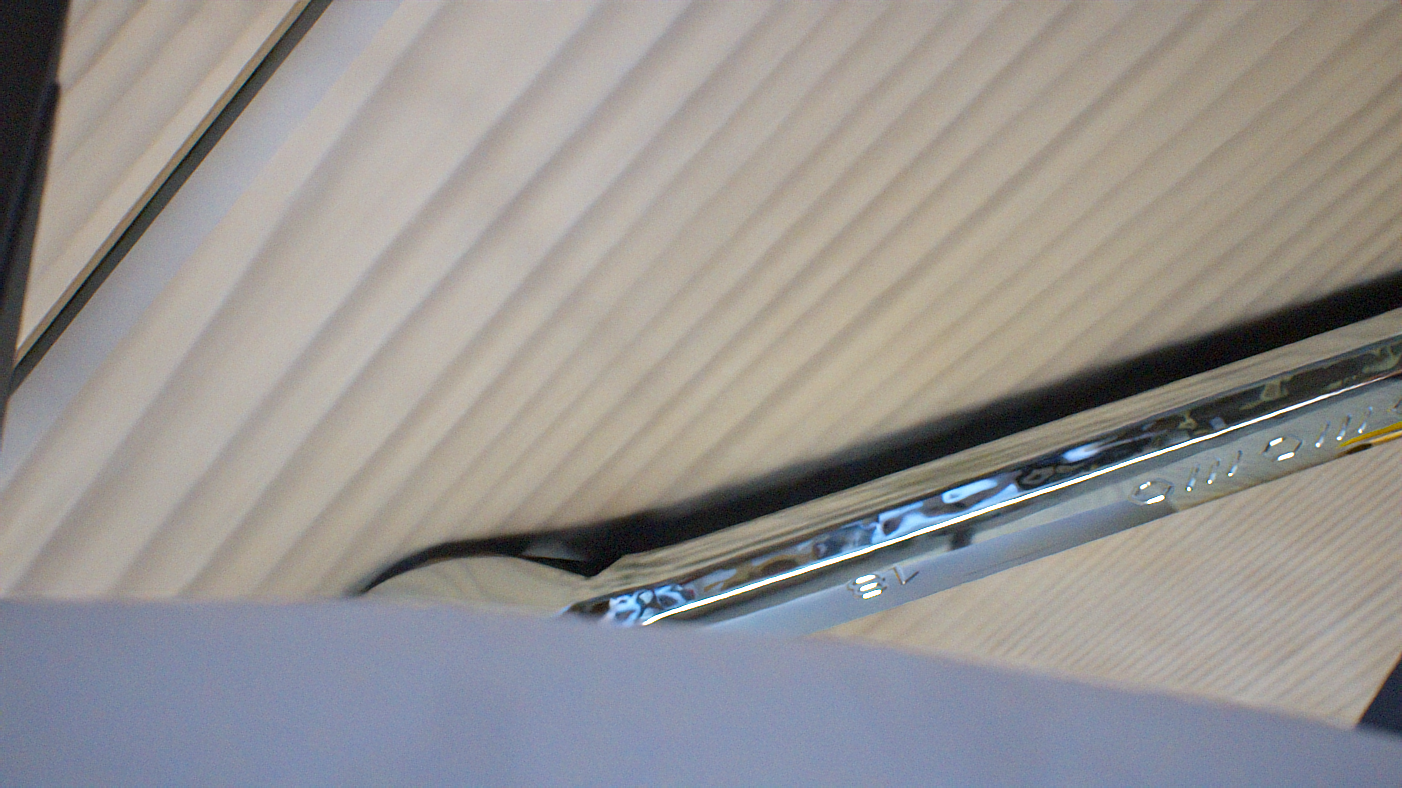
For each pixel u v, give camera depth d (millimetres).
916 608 330
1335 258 291
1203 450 294
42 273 255
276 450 283
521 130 252
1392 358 290
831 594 301
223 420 278
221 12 234
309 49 243
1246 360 293
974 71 257
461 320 272
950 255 278
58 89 58
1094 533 303
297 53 243
